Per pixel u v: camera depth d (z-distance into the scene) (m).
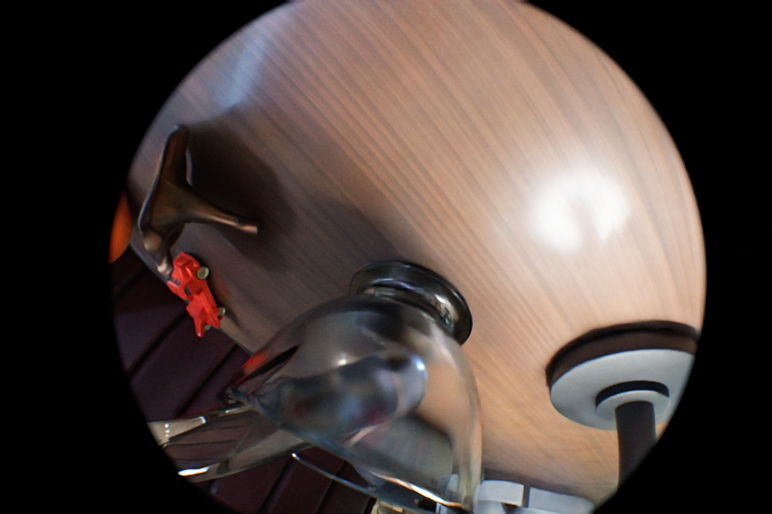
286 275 0.179
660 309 0.101
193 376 0.596
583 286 0.108
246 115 0.108
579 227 0.093
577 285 0.109
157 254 0.113
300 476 0.681
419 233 0.120
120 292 0.536
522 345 0.145
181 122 0.121
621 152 0.073
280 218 0.144
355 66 0.083
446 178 0.099
